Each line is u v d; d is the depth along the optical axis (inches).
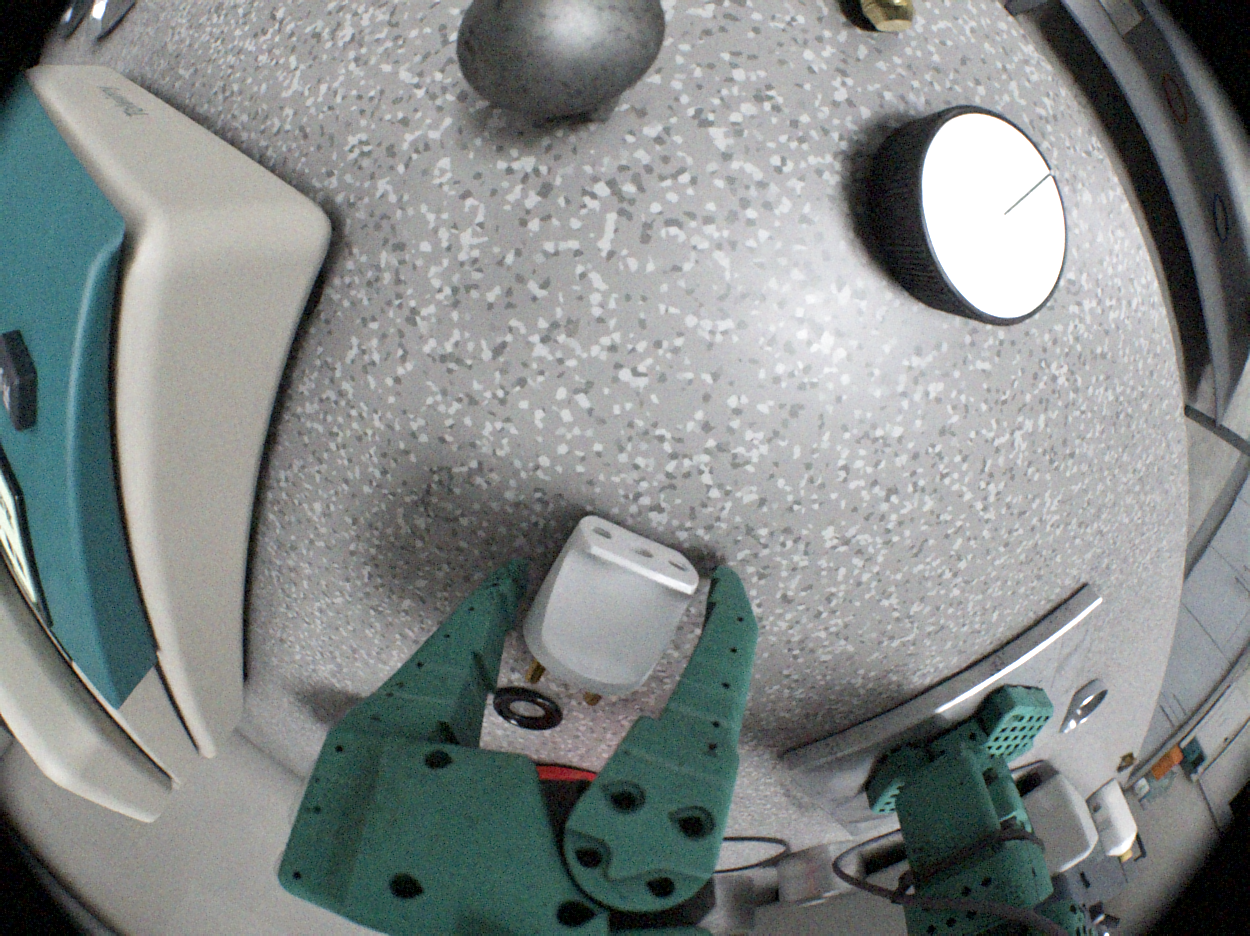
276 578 6.04
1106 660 5.75
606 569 4.24
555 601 4.14
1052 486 4.07
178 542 2.94
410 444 4.63
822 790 6.69
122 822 4.58
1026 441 3.88
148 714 3.15
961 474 4.17
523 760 2.13
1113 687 6.42
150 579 2.65
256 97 2.81
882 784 5.92
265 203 2.23
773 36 2.53
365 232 3.63
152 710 3.26
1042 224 2.20
